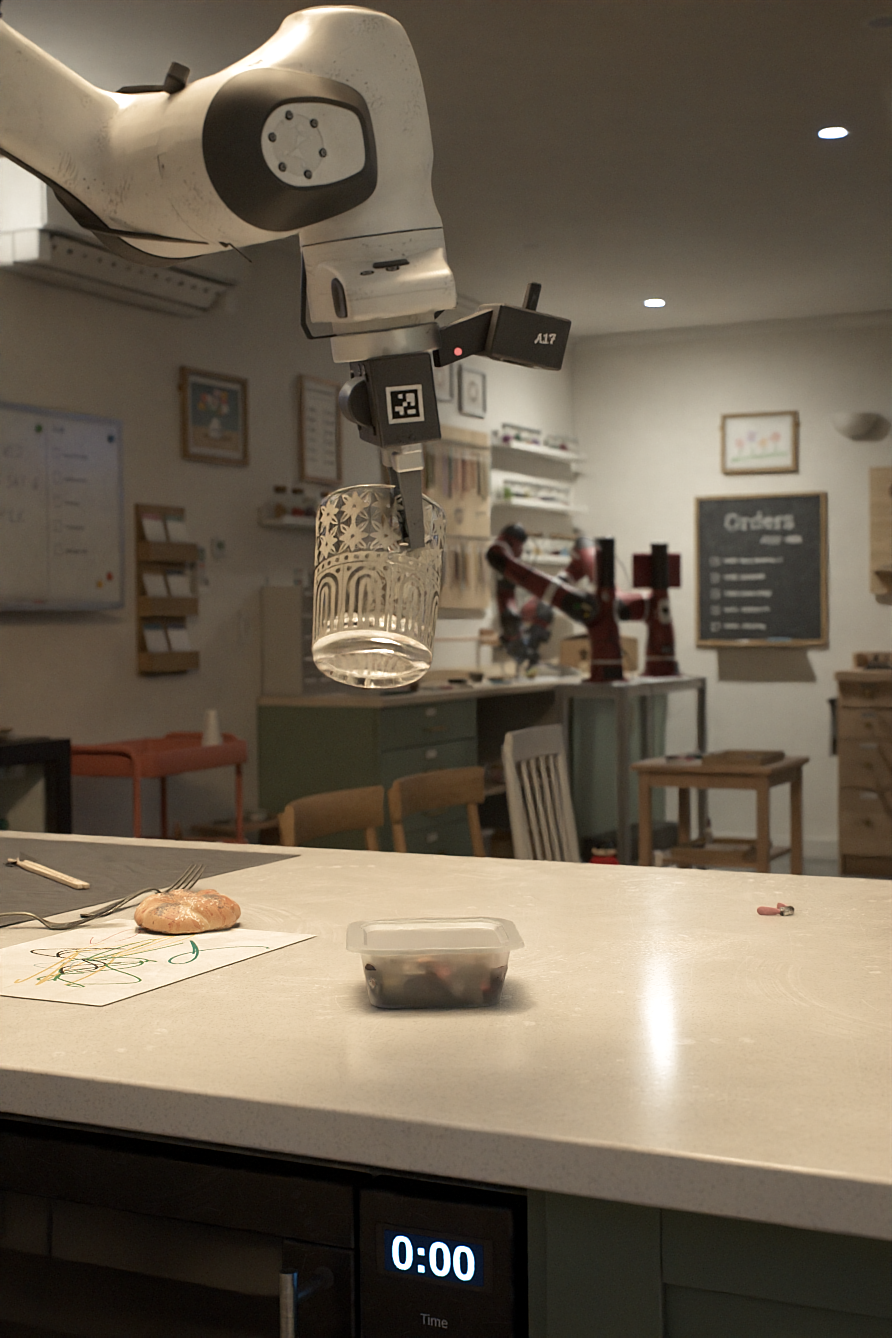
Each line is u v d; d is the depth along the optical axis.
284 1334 1.119
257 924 1.561
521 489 8.282
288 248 6.526
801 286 7.667
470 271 7.256
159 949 1.441
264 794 6.368
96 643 5.537
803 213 6.269
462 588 7.821
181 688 5.952
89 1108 1.048
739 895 1.694
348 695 6.350
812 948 1.422
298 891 1.748
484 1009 1.214
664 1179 0.890
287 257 6.557
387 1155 0.960
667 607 7.875
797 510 8.553
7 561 5.139
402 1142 0.955
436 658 7.671
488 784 7.266
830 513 8.497
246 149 0.958
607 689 7.174
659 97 4.845
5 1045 1.125
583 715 7.864
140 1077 1.043
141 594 5.728
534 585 7.185
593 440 9.023
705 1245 0.976
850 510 8.454
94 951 1.436
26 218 4.997
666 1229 0.986
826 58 4.520
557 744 4.863
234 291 5.883
